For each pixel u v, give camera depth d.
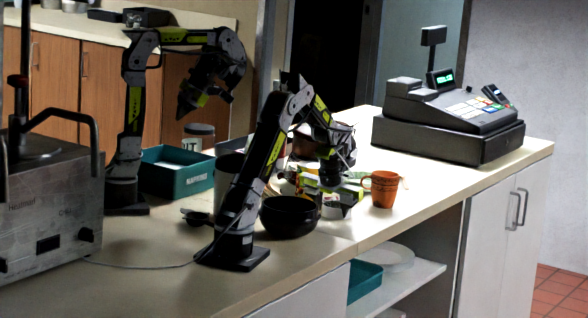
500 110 3.830
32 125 2.364
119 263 2.463
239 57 2.831
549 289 5.125
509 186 3.695
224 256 2.495
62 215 2.362
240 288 2.374
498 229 3.683
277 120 2.556
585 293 5.112
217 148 3.397
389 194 3.028
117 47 5.835
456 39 8.588
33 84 6.214
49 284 2.308
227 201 2.524
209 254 2.521
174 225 2.756
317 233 2.786
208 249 2.440
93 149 2.280
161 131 5.799
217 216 2.521
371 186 3.052
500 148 3.690
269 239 2.710
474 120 3.627
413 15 7.811
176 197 2.960
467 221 3.425
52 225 2.341
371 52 7.421
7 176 2.070
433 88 3.804
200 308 2.248
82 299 2.244
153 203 2.921
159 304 2.251
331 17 9.178
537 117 5.360
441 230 3.457
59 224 2.360
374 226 2.882
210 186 3.093
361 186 3.163
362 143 3.789
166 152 3.195
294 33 9.324
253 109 6.251
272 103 2.585
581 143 5.265
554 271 5.378
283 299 2.462
